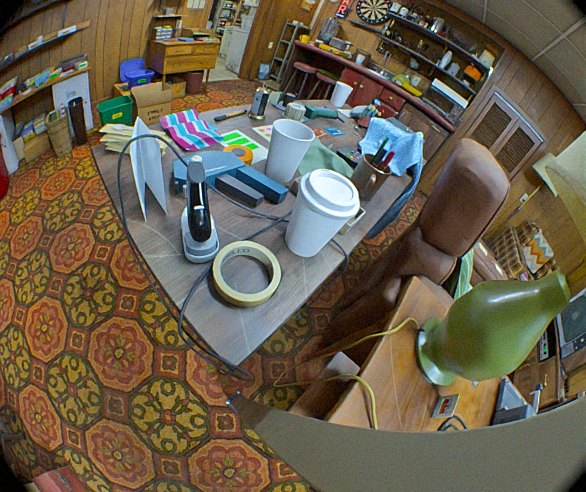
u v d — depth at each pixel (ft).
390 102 5.726
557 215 4.404
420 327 1.283
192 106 6.655
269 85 10.310
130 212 1.062
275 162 1.461
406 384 1.065
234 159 1.429
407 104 5.496
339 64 7.093
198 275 1.017
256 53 8.974
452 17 3.584
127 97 4.451
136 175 0.890
